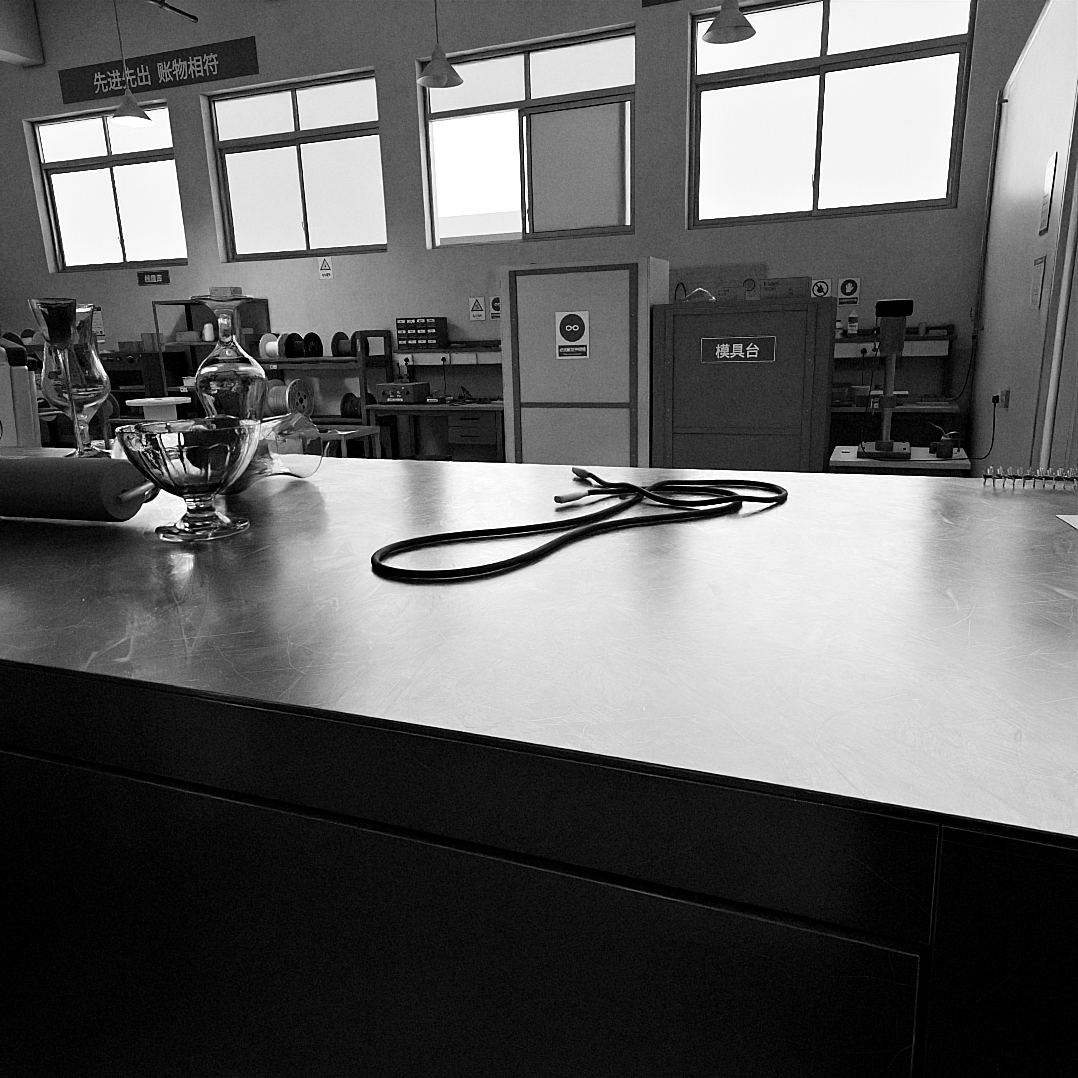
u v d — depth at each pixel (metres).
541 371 4.985
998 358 4.802
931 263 6.109
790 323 4.412
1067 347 3.331
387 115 7.395
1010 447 4.091
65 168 9.038
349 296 7.946
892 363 4.420
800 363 4.438
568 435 5.013
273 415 8.178
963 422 6.264
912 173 6.141
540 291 4.876
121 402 8.827
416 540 0.648
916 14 5.938
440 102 7.341
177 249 8.716
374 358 7.655
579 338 4.848
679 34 6.385
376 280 7.802
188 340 8.413
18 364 2.138
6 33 8.265
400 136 7.394
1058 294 3.311
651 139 6.625
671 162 6.608
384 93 7.360
